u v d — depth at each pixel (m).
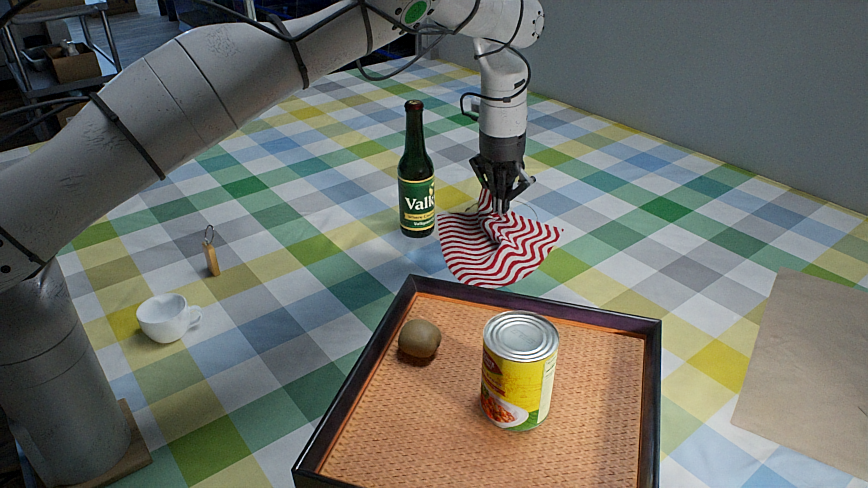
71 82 2.866
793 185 1.149
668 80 1.285
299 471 0.554
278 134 1.389
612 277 0.913
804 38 1.041
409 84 1.679
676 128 1.311
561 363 0.701
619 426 0.622
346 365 0.761
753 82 1.141
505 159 0.940
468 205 1.102
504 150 0.929
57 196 0.455
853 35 0.979
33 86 2.866
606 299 0.868
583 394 0.659
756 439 0.657
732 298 0.867
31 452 0.568
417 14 0.555
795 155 1.126
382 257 0.963
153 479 0.622
